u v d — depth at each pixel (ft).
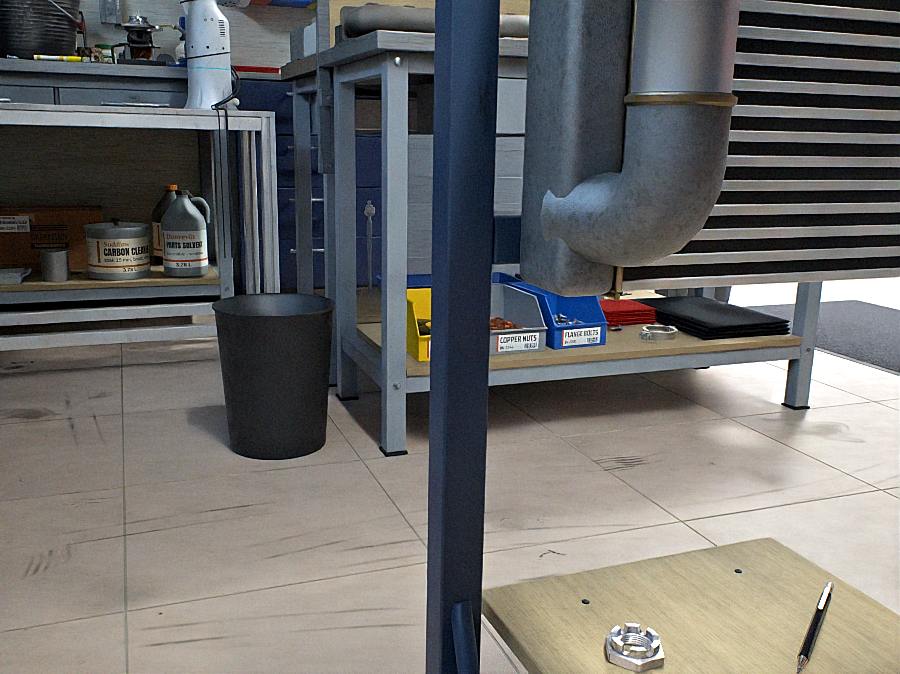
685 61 1.721
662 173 1.778
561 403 7.695
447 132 2.176
